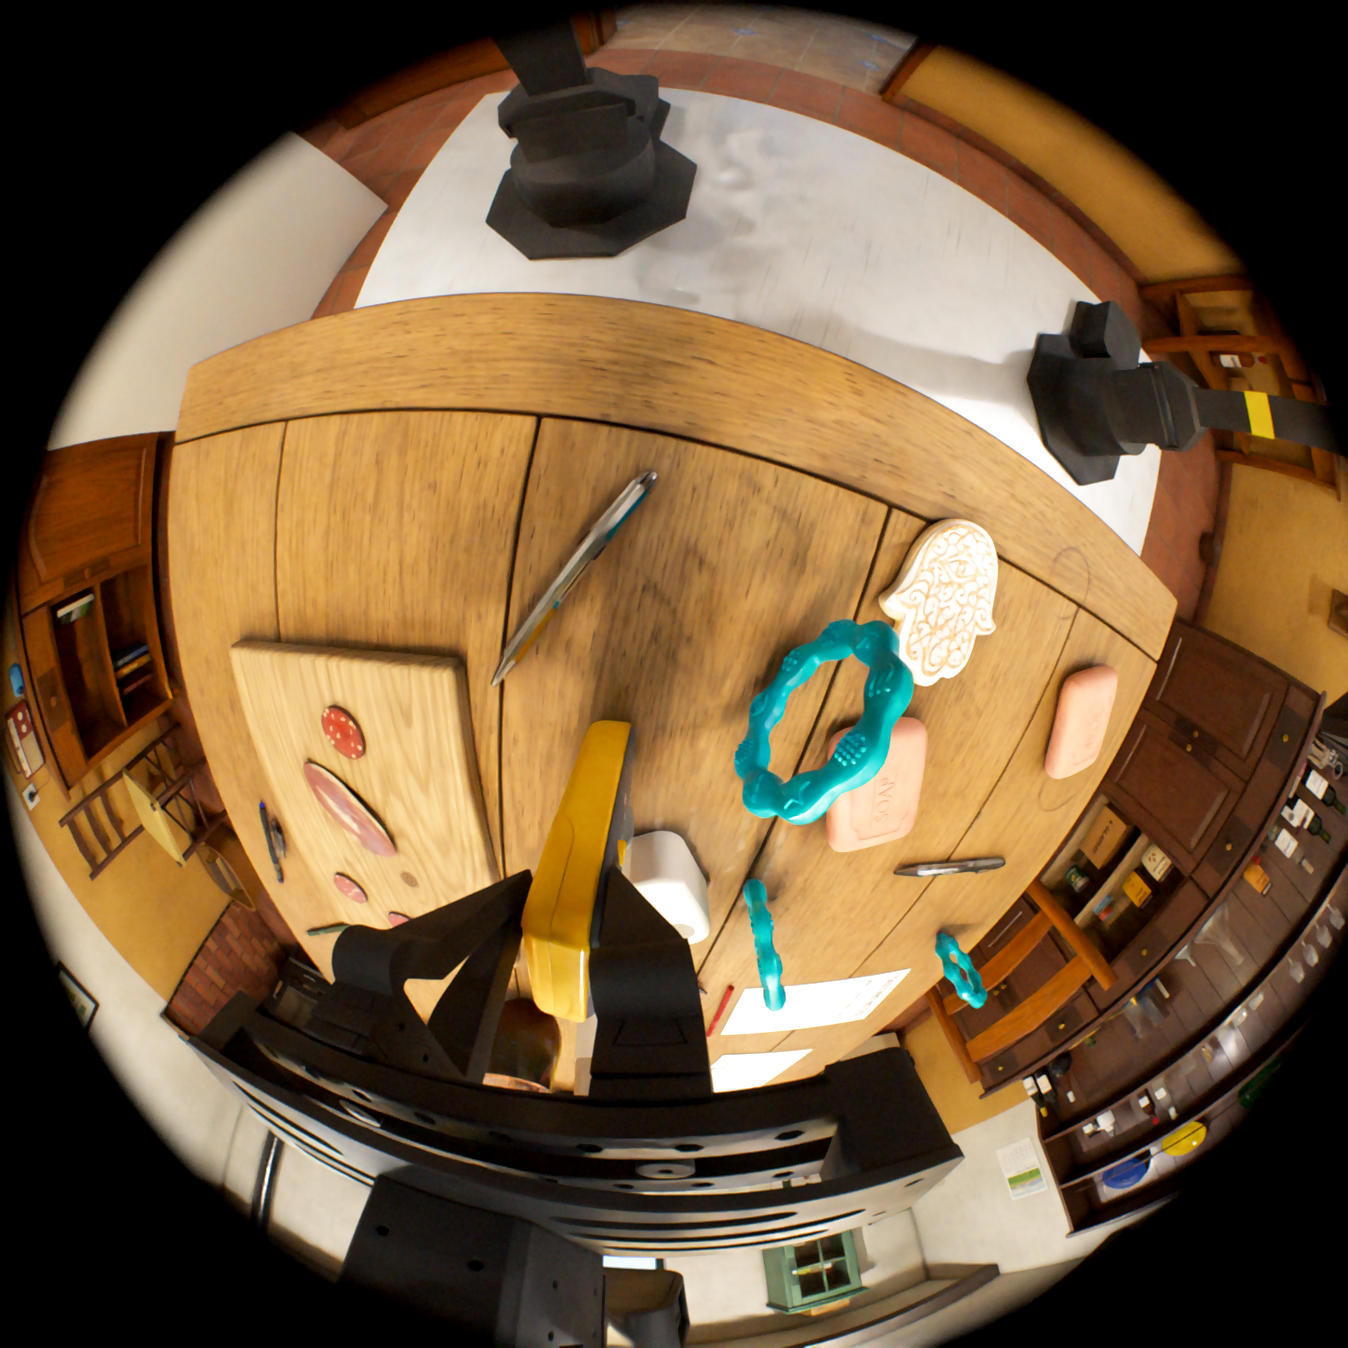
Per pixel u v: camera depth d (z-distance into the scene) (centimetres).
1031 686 24.5
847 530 19.7
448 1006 8.6
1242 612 76.2
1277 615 55.2
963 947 39.9
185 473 12.4
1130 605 22.1
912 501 19.1
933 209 20.6
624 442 17.4
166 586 72.1
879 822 24.4
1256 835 46.7
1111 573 21.0
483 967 9.9
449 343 14.0
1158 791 96.2
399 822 23.7
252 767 23.3
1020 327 27.1
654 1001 6.1
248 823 26.0
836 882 30.8
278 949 166.0
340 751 20.8
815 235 24.2
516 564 19.5
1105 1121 54.0
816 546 20.0
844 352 30.4
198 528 14.7
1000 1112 121.5
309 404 13.6
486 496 17.8
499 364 15.0
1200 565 95.3
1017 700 24.9
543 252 23.3
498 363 15.0
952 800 28.2
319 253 34.3
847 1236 93.3
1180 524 88.0
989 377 30.6
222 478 13.8
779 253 25.4
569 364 15.4
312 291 43.3
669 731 23.9
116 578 49.5
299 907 31.6
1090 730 23.3
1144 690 25.9
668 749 24.4
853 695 23.7
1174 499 83.7
